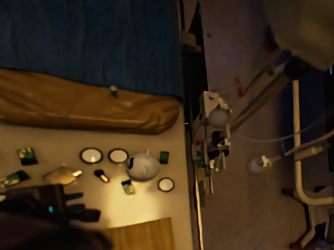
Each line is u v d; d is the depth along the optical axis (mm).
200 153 796
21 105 546
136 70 706
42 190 412
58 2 617
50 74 578
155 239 704
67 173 599
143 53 727
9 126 569
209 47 1828
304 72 403
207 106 830
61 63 595
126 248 656
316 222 1978
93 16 662
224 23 1966
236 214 1700
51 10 604
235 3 2087
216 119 534
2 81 529
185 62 914
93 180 651
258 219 1809
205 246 1519
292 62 393
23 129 584
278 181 2006
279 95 2214
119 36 694
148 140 758
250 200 1796
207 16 1872
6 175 551
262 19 2267
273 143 2053
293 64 393
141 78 710
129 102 683
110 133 697
